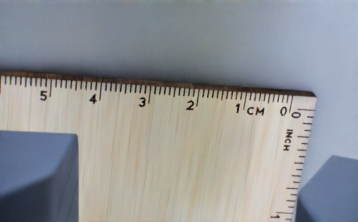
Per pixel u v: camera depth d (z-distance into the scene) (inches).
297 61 6.92
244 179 7.17
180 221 7.26
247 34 6.76
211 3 6.61
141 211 7.16
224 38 6.75
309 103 6.95
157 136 6.89
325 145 7.29
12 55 6.56
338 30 6.85
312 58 6.93
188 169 7.05
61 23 6.51
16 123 6.67
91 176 6.96
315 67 6.96
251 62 6.87
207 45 6.75
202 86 6.82
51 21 6.49
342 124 7.22
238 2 6.64
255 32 6.76
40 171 3.68
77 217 4.82
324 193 3.63
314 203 3.45
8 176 3.56
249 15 6.69
